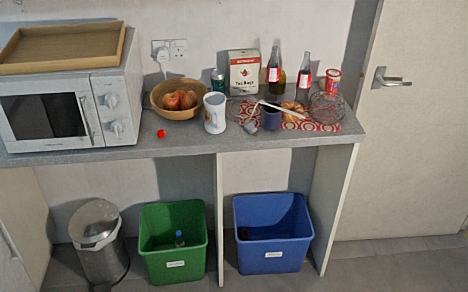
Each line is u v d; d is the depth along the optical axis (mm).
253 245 1738
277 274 1918
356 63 1588
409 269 1937
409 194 1873
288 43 1500
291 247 1770
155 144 1284
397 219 1986
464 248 2035
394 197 1879
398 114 1568
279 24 1448
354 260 1979
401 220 1993
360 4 1435
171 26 1408
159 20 1390
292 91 1548
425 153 1713
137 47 1389
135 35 1357
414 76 1462
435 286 1863
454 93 1523
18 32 1280
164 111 1308
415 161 1739
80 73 1119
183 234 2031
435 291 1843
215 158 1475
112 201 1921
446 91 1515
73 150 1261
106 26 1336
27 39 1288
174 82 1484
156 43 1431
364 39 1525
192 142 1292
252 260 1821
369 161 1719
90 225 1676
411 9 1299
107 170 1794
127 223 2032
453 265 1954
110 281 1840
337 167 1573
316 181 1873
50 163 1254
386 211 1940
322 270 1872
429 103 1545
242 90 1516
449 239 2080
